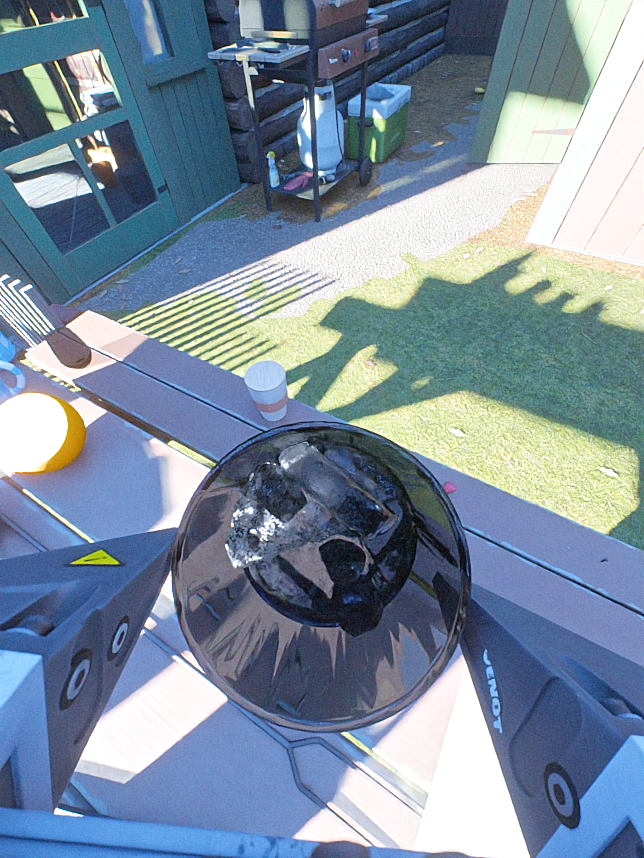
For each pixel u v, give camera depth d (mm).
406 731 294
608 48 2171
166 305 1879
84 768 289
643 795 50
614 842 54
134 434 485
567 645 82
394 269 1976
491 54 4889
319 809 270
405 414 1391
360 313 1764
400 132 2958
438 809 264
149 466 454
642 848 51
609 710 62
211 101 2232
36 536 407
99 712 70
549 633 87
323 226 2300
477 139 2624
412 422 1367
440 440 1314
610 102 1543
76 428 424
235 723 302
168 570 101
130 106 1834
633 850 51
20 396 417
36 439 406
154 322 1801
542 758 69
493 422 1350
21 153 1538
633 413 1344
